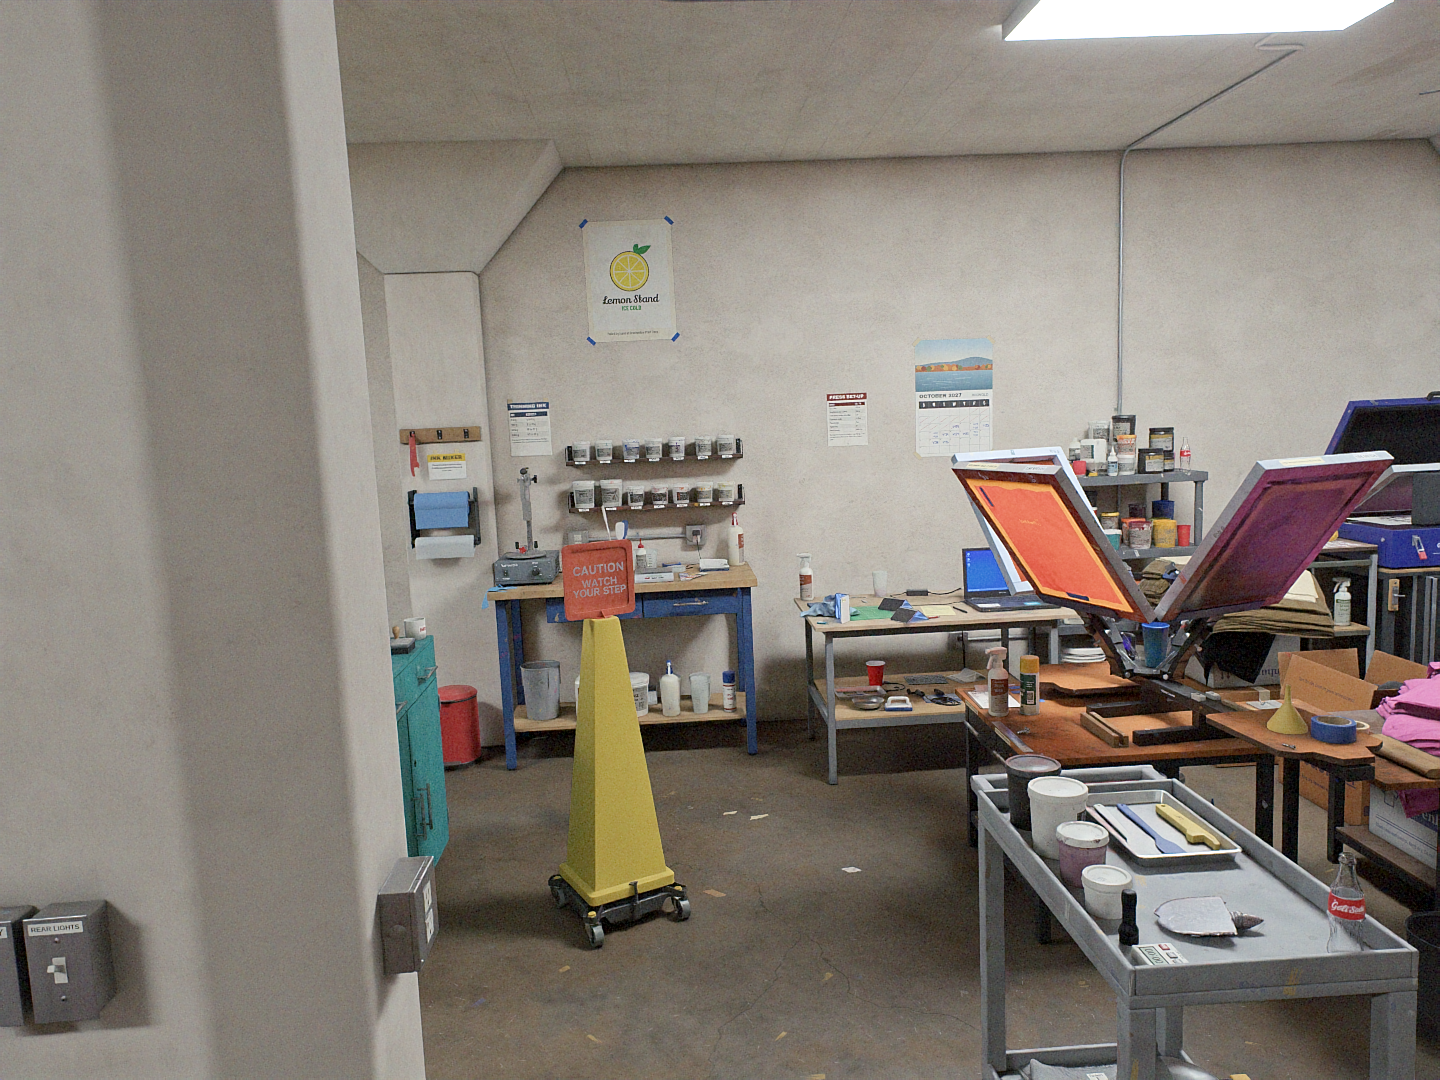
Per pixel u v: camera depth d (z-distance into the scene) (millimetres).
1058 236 5492
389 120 4354
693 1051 2803
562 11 3265
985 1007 2372
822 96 4269
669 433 5492
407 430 5227
